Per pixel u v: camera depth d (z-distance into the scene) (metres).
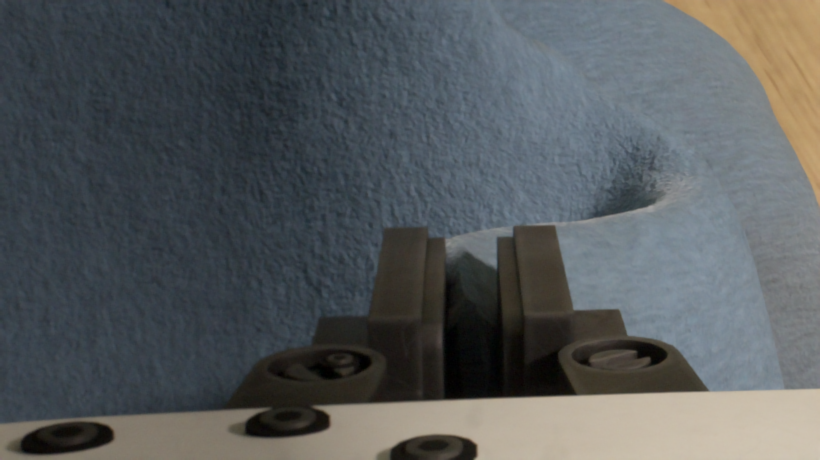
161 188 0.290
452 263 0.200
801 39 0.362
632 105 0.307
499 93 0.285
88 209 0.289
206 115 0.288
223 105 0.288
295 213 0.289
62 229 0.288
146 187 0.290
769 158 0.314
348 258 0.288
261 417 0.116
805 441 0.115
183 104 0.288
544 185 0.286
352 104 0.283
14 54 0.282
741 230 0.273
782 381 0.273
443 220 0.285
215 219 0.291
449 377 0.202
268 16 0.284
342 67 0.283
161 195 0.290
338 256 0.288
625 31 0.315
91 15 0.283
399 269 0.176
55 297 0.287
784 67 0.357
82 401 0.284
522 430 0.115
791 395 0.129
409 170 0.284
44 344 0.286
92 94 0.286
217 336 0.290
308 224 0.289
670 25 0.324
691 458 0.109
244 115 0.288
